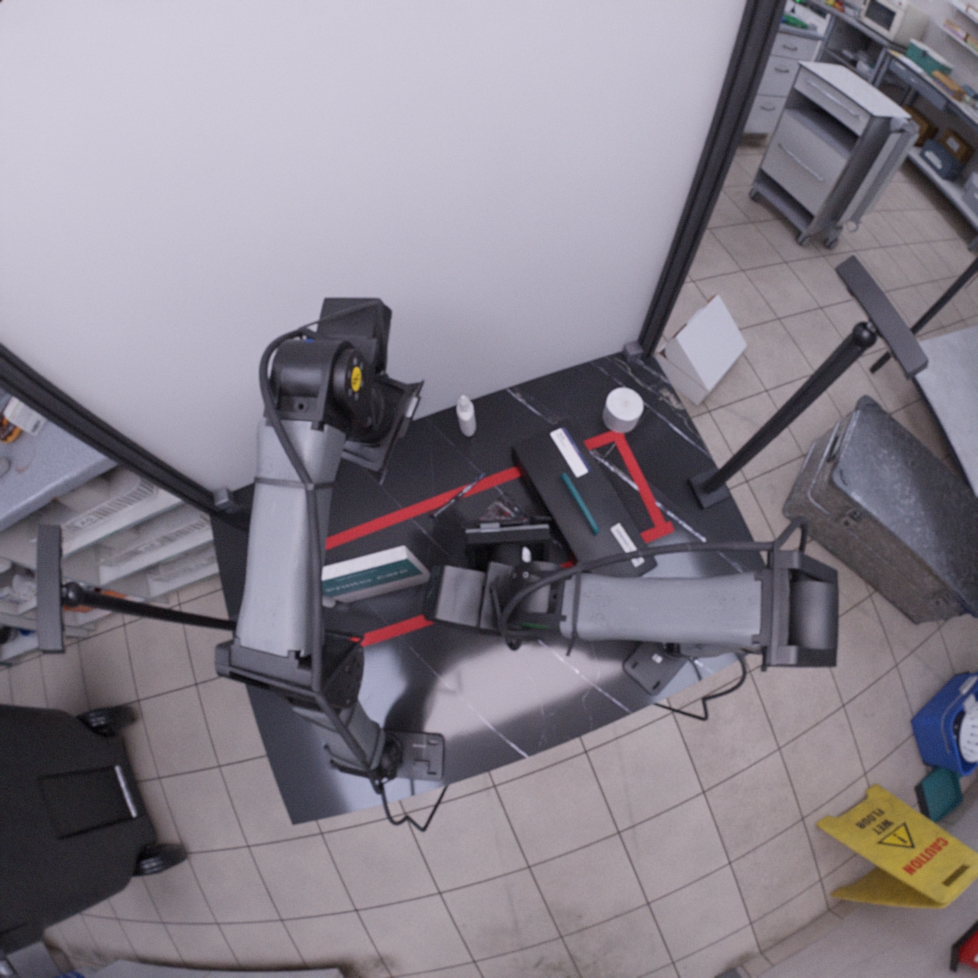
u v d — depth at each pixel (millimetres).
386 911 1166
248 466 775
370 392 393
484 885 1204
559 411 862
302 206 398
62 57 149
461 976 1078
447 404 857
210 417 619
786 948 998
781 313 1886
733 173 2242
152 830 1136
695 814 1262
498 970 1088
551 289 665
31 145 194
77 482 704
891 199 2281
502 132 401
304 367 328
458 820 1281
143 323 424
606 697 702
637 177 507
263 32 228
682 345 1563
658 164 494
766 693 1382
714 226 2069
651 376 885
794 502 1511
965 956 396
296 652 317
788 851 1186
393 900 1182
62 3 105
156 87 224
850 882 1107
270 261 440
